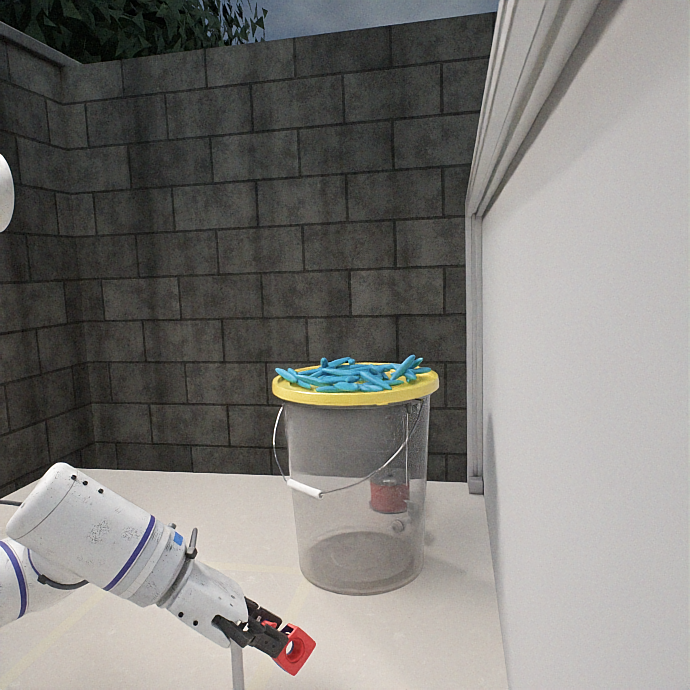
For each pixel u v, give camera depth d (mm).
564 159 356
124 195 2648
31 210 2454
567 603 362
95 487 692
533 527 519
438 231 2369
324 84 2388
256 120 2469
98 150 2645
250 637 713
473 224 1436
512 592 726
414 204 2375
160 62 2526
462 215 2340
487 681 815
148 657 892
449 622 952
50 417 2556
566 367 357
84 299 2766
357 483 967
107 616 1004
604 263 264
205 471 2752
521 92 427
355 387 960
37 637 953
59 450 2611
